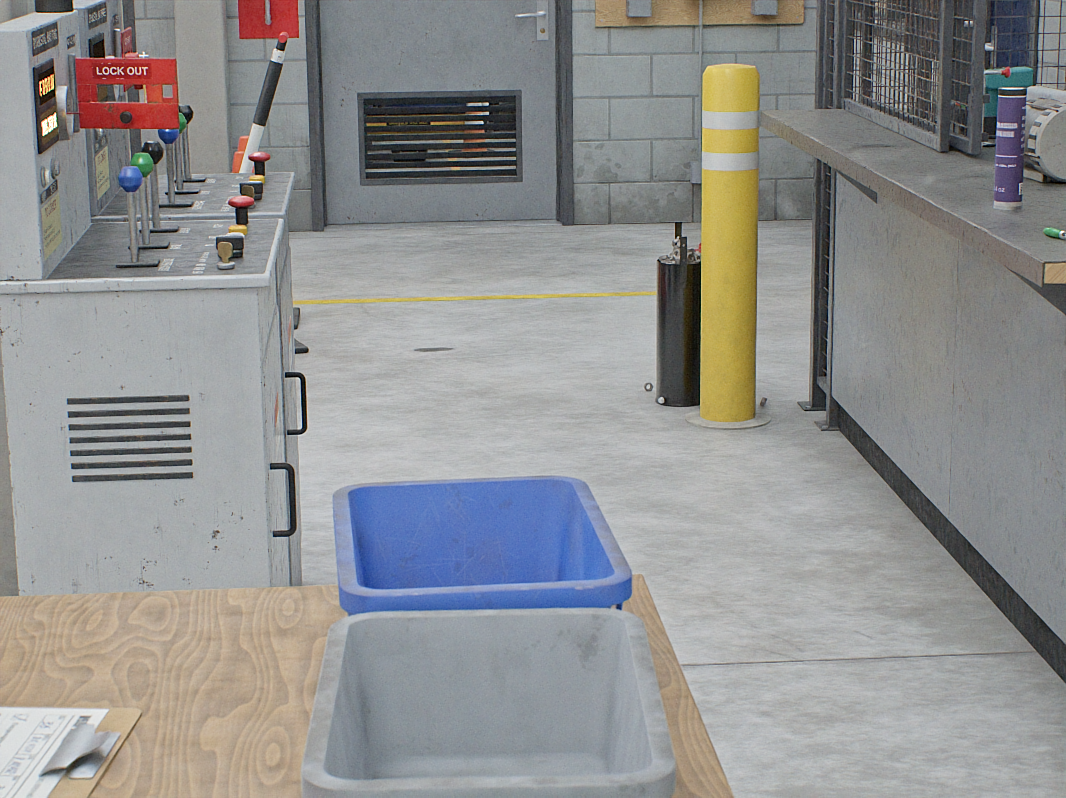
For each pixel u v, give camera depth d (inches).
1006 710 162.52
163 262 140.96
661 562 199.53
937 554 200.95
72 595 90.88
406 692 72.45
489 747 72.70
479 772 71.52
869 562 198.79
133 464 138.10
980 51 191.99
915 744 156.25
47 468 137.84
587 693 72.58
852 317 235.51
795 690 167.11
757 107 243.32
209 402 137.65
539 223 405.87
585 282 344.32
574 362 285.43
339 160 404.26
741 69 241.18
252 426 138.25
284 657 83.15
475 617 72.25
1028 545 173.78
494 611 72.64
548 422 253.07
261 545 140.16
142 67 146.45
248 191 165.16
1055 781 149.47
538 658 72.44
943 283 197.41
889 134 214.01
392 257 370.44
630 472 230.74
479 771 71.60
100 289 135.01
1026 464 173.68
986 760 153.22
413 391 269.78
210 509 139.32
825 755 154.45
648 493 222.57
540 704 72.59
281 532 142.32
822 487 224.04
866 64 235.39
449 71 401.96
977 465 187.93
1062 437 164.32
